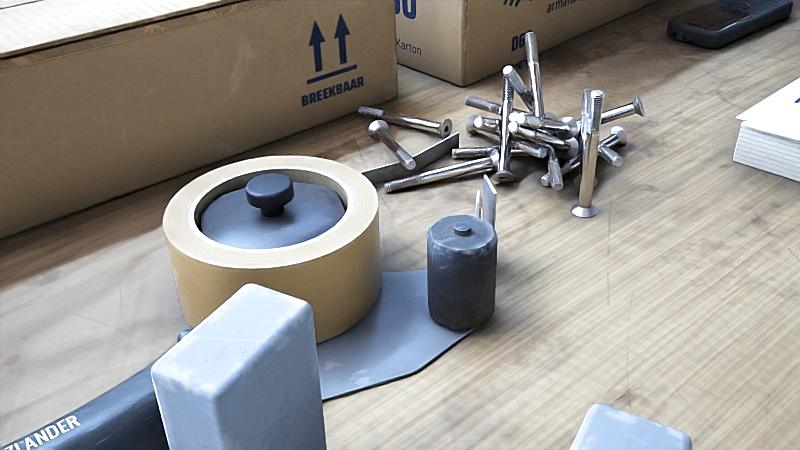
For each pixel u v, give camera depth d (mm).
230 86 543
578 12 728
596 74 669
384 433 350
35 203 492
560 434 346
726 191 507
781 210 487
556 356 386
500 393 367
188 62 517
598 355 386
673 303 417
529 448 340
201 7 507
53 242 485
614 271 441
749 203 495
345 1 573
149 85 507
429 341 395
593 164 472
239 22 528
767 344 389
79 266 463
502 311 416
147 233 489
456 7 625
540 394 366
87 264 464
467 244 376
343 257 380
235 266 366
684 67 674
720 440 341
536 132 491
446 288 386
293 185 432
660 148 558
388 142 546
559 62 694
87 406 311
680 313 410
